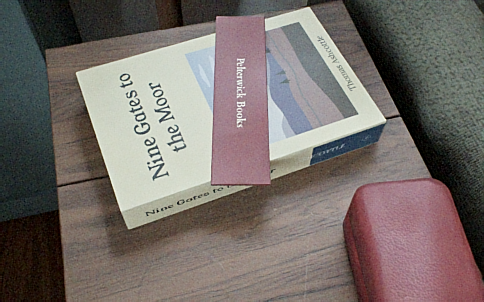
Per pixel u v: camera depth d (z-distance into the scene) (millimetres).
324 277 359
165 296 350
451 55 448
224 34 434
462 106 423
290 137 384
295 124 390
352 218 344
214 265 362
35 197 871
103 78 410
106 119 389
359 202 332
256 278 358
